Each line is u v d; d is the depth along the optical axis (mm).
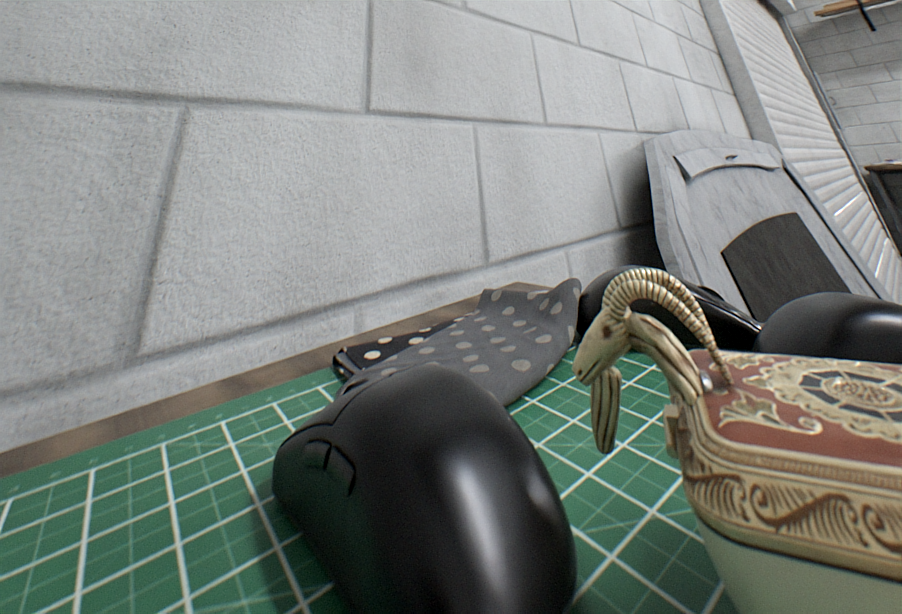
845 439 86
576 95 868
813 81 3752
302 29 487
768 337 193
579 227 706
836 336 171
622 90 1034
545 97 784
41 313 275
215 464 166
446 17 674
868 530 74
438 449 114
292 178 416
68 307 284
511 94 716
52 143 309
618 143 914
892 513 75
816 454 84
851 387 104
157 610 108
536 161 693
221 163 378
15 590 117
